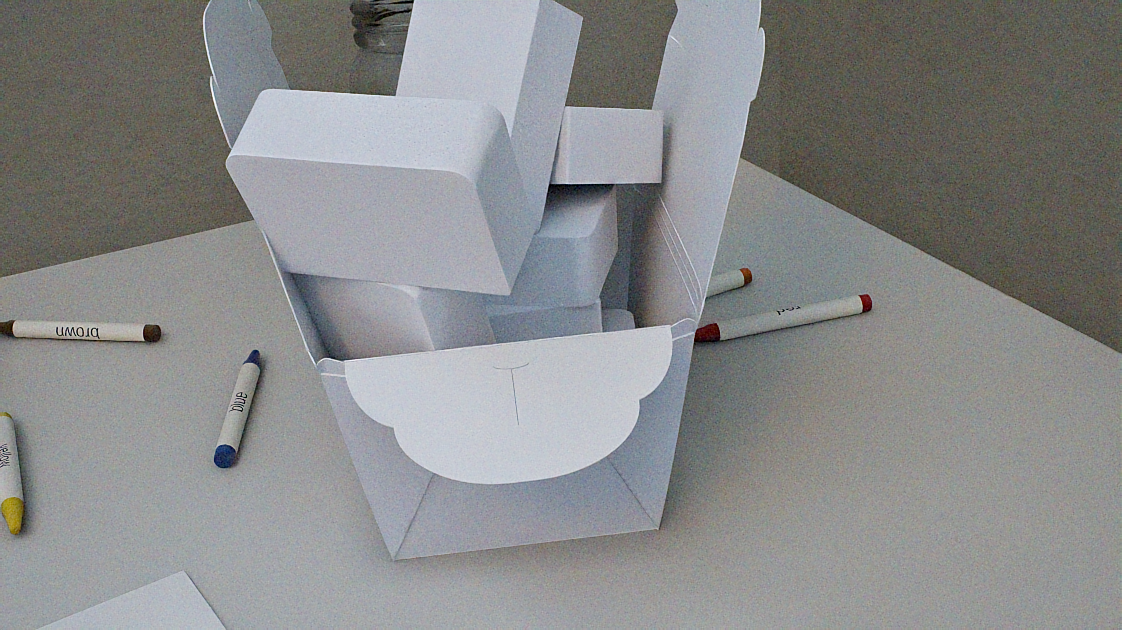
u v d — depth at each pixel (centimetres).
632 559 46.5
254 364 59.9
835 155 112.1
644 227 52.8
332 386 42.0
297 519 50.1
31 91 93.2
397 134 36.4
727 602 44.1
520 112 43.6
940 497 48.5
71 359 63.3
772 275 66.0
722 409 55.0
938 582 44.2
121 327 64.1
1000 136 92.6
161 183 99.3
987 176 94.8
